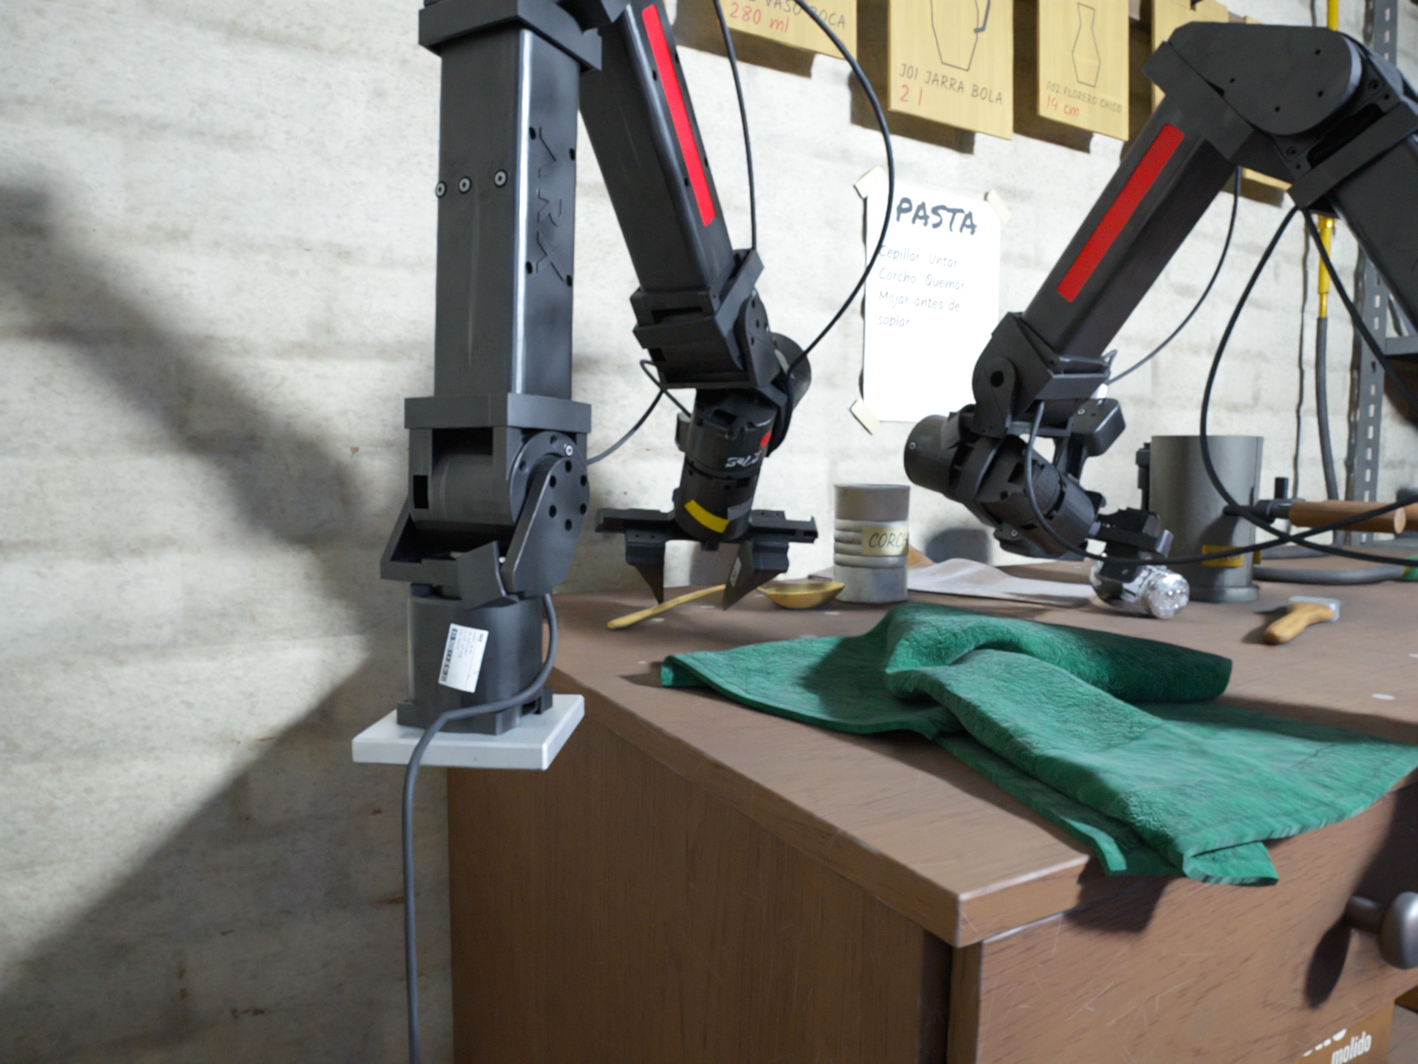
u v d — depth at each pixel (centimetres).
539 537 41.6
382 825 86.8
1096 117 119.1
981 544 121.8
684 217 54.6
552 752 40.9
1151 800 33.1
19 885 72.5
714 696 53.1
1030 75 120.6
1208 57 53.1
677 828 46.3
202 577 77.6
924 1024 31.3
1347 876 42.2
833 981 35.3
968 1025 30.7
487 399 41.3
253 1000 82.0
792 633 72.4
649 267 57.8
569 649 65.4
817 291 106.3
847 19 98.9
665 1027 48.2
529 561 41.0
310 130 78.9
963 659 49.8
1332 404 162.4
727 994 42.4
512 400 41.0
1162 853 31.4
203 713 78.2
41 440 71.5
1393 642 70.6
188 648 77.9
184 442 76.5
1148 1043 35.3
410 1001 36.2
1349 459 167.7
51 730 72.7
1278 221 150.3
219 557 78.3
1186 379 140.9
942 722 43.4
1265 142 51.6
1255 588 91.8
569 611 81.3
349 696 84.2
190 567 77.4
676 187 53.6
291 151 78.8
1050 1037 32.3
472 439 43.7
